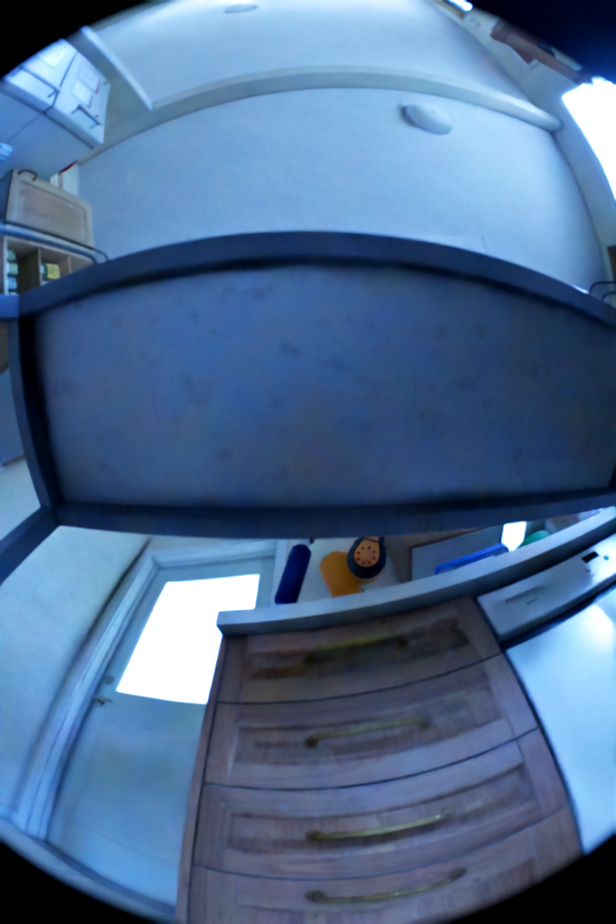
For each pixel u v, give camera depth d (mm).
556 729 188
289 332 339
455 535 1041
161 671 1110
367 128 1175
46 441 382
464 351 345
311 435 386
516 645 375
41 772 362
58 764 470
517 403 368
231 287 318
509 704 263
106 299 312
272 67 850
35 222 710
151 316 326
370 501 421
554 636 332
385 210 1455
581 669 250
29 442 345
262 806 203
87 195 1270
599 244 1297
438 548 1059
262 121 1151
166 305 322
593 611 328
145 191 1336
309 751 287
